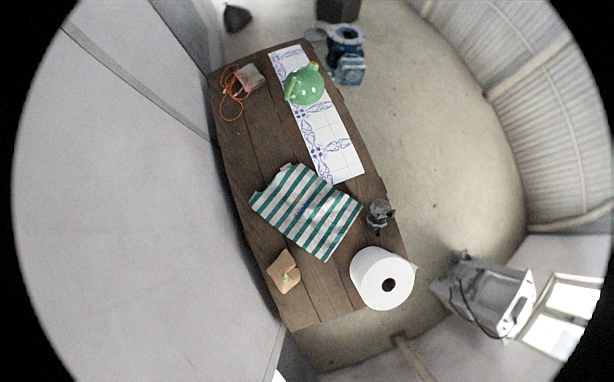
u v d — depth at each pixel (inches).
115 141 9.42
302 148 30.48
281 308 27.76
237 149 30.58
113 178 8.91
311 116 30.99
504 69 40.63
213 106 31.63
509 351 16.18
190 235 18.00
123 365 3.07
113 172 8.98
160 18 14.85
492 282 30.95
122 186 9.86
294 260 28.67
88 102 5.55
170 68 20.20
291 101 28.94
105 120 8.01
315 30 59.93
